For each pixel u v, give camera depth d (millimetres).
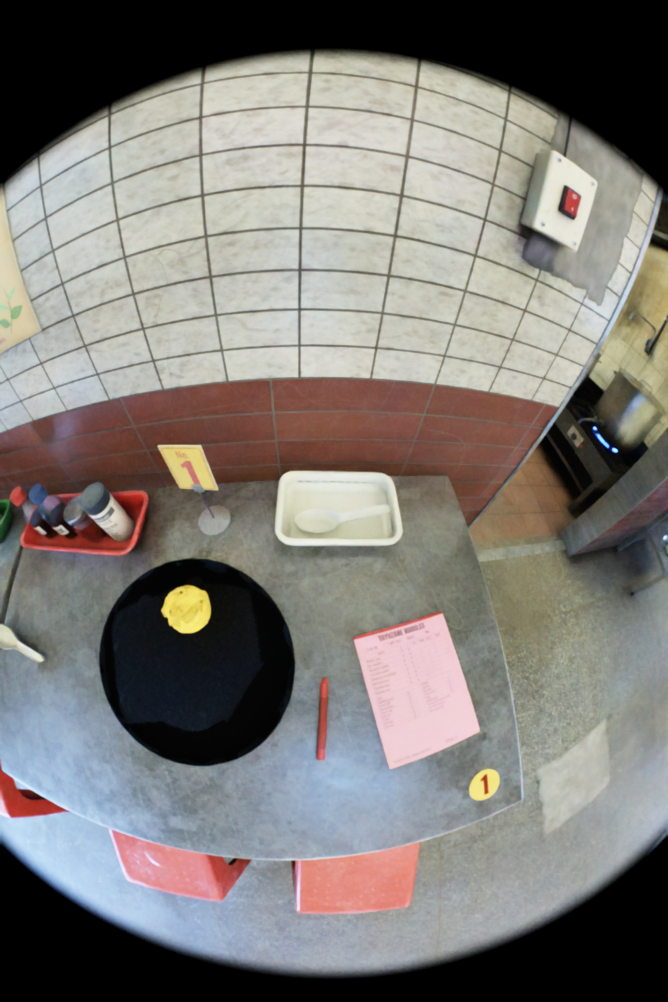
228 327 288
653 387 995
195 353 310
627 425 1014
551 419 434
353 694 319
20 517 407
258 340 310
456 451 513
